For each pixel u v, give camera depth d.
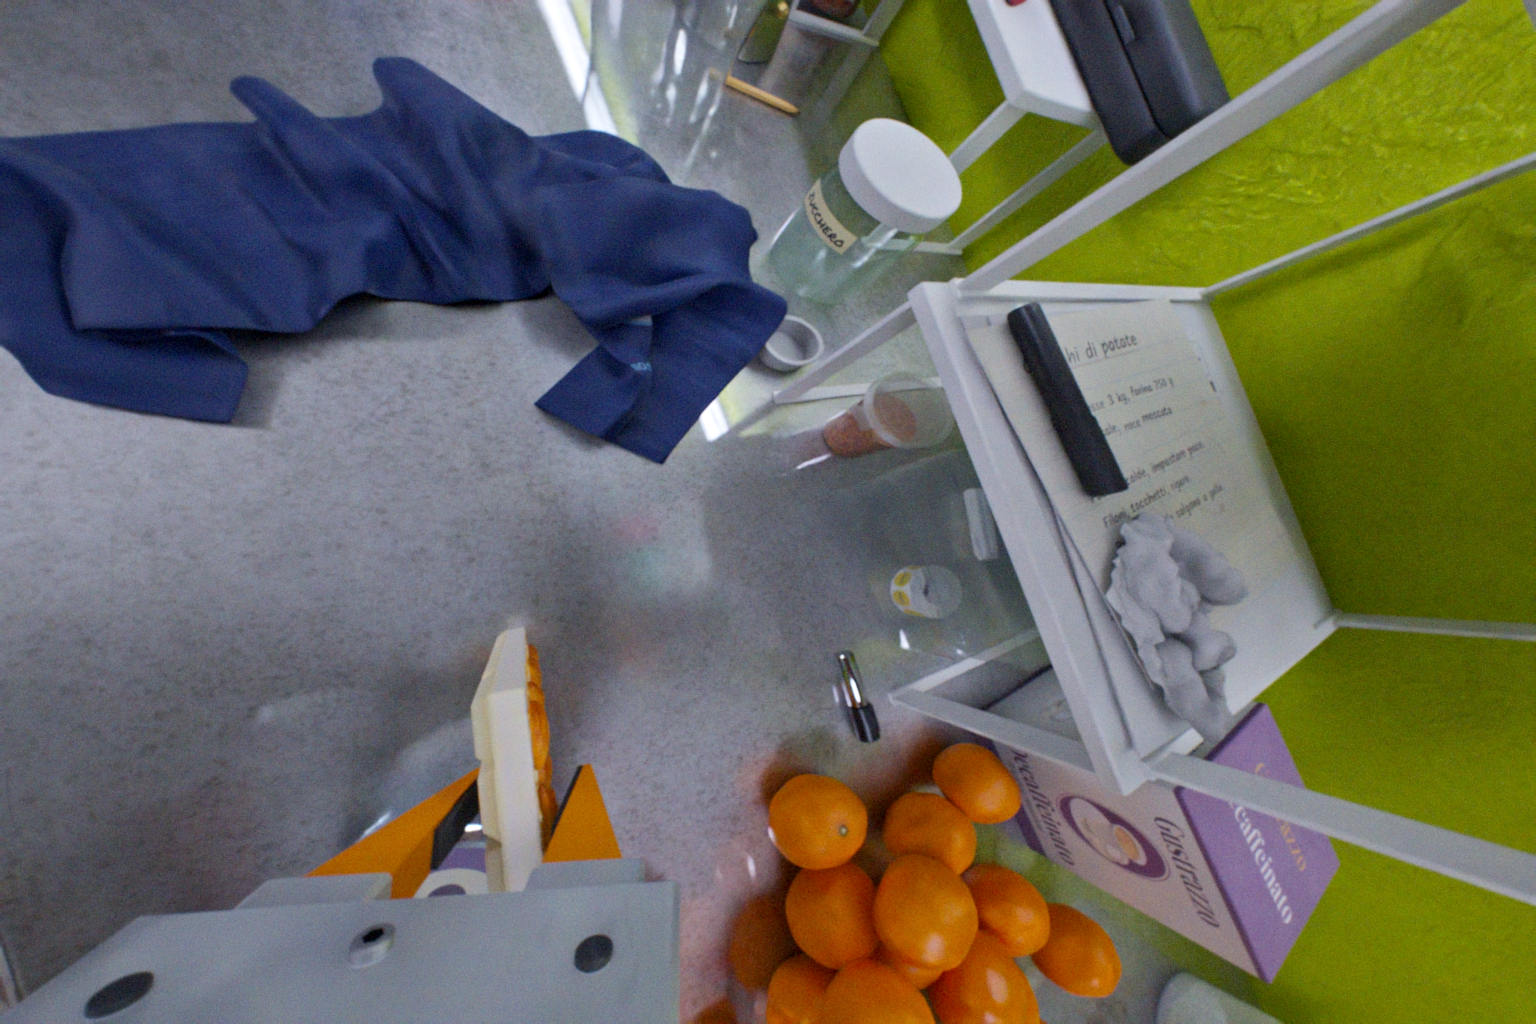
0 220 0.204
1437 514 0.297
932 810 0.321
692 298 0.316
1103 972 0.331
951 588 0.378
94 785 0.200
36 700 0.198
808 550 0.361
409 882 0.115
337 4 0.293
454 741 0.252
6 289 0.203
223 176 0.250
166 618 0.217
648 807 0.285
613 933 0.085
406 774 0.242
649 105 0.373
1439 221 0.265
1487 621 0.294
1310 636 0.309
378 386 0.267
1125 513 0.248
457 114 0.276
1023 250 0.201
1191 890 0.284
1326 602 0.339
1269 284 0.326
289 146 0.250
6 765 0.192
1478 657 0.301
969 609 0.416
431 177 0.286
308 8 0.286
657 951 0.082
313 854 0.223
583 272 0.304
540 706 0.150
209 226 0.246
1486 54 0.240
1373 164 0.277
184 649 0.218
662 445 0.325
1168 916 0.306
